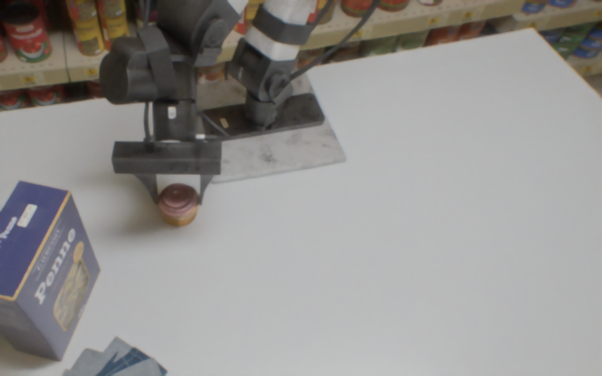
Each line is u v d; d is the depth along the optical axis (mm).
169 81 568
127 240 718
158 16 580
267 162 782
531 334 637
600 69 1789
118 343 628
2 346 634
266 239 716
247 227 728
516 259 695
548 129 825
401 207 745
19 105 1506
